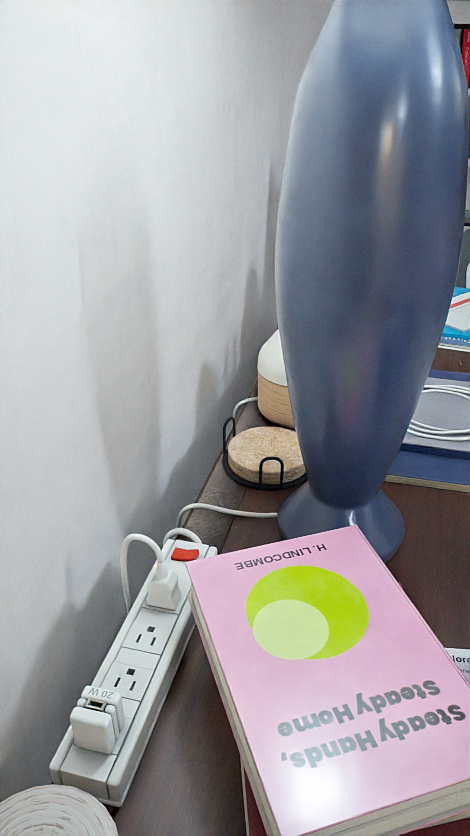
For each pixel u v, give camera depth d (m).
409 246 0.484
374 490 0.648
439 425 0.851
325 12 1.531
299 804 0.373
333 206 0.480
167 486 0.853
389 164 0.458
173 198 0.741
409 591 0.642
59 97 0.489
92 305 0.584
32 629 0.554
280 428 0.851
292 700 0.430
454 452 0.808
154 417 0.773
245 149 1.009
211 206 0.881
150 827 0.458
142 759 0.499
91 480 0.628
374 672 0.447
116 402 0.661
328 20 0.466
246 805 0.467
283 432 0.843
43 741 0.601
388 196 0.467
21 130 0.449
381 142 0.454
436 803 0.395
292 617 0.488
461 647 0.585
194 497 0.983
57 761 0.467
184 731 0.518
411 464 0.801
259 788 0.410
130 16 0.583
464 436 0.829
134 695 0.511
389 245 0.482
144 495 0.774
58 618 0.598
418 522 0.728
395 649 0.463
